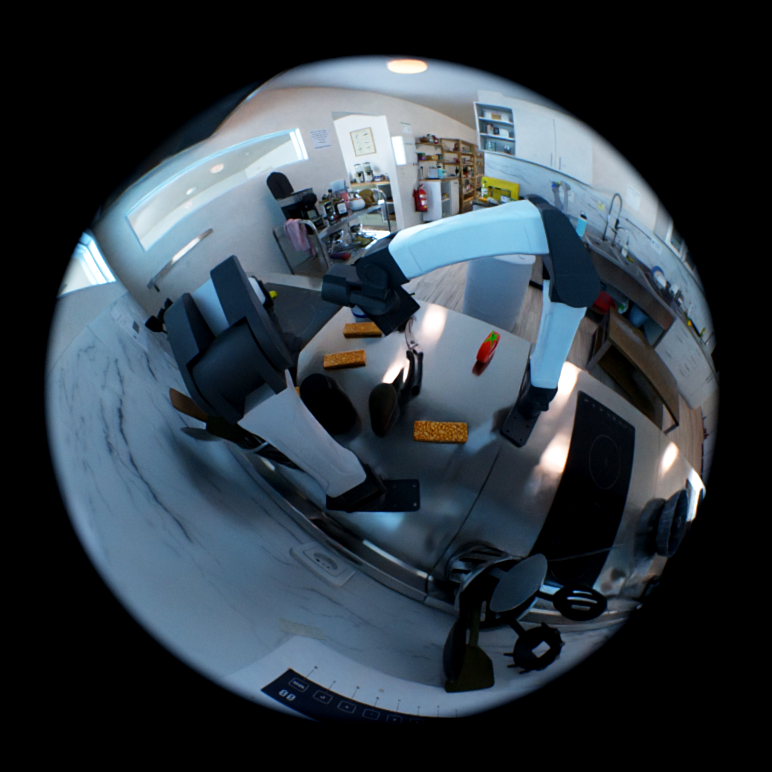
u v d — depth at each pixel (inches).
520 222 5.46
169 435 9.02
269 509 12.31
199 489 7.69
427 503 16.16
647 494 8.88
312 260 63.03
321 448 9.31
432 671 2.62
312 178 46.81
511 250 6.86
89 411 2.51
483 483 16.08
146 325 19.74
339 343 25.83
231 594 3.39
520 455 16.49
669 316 21.83
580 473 13.87
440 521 15.23
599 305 54.07
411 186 87.31
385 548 14.75
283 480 18.47
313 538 12.46
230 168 79.19
